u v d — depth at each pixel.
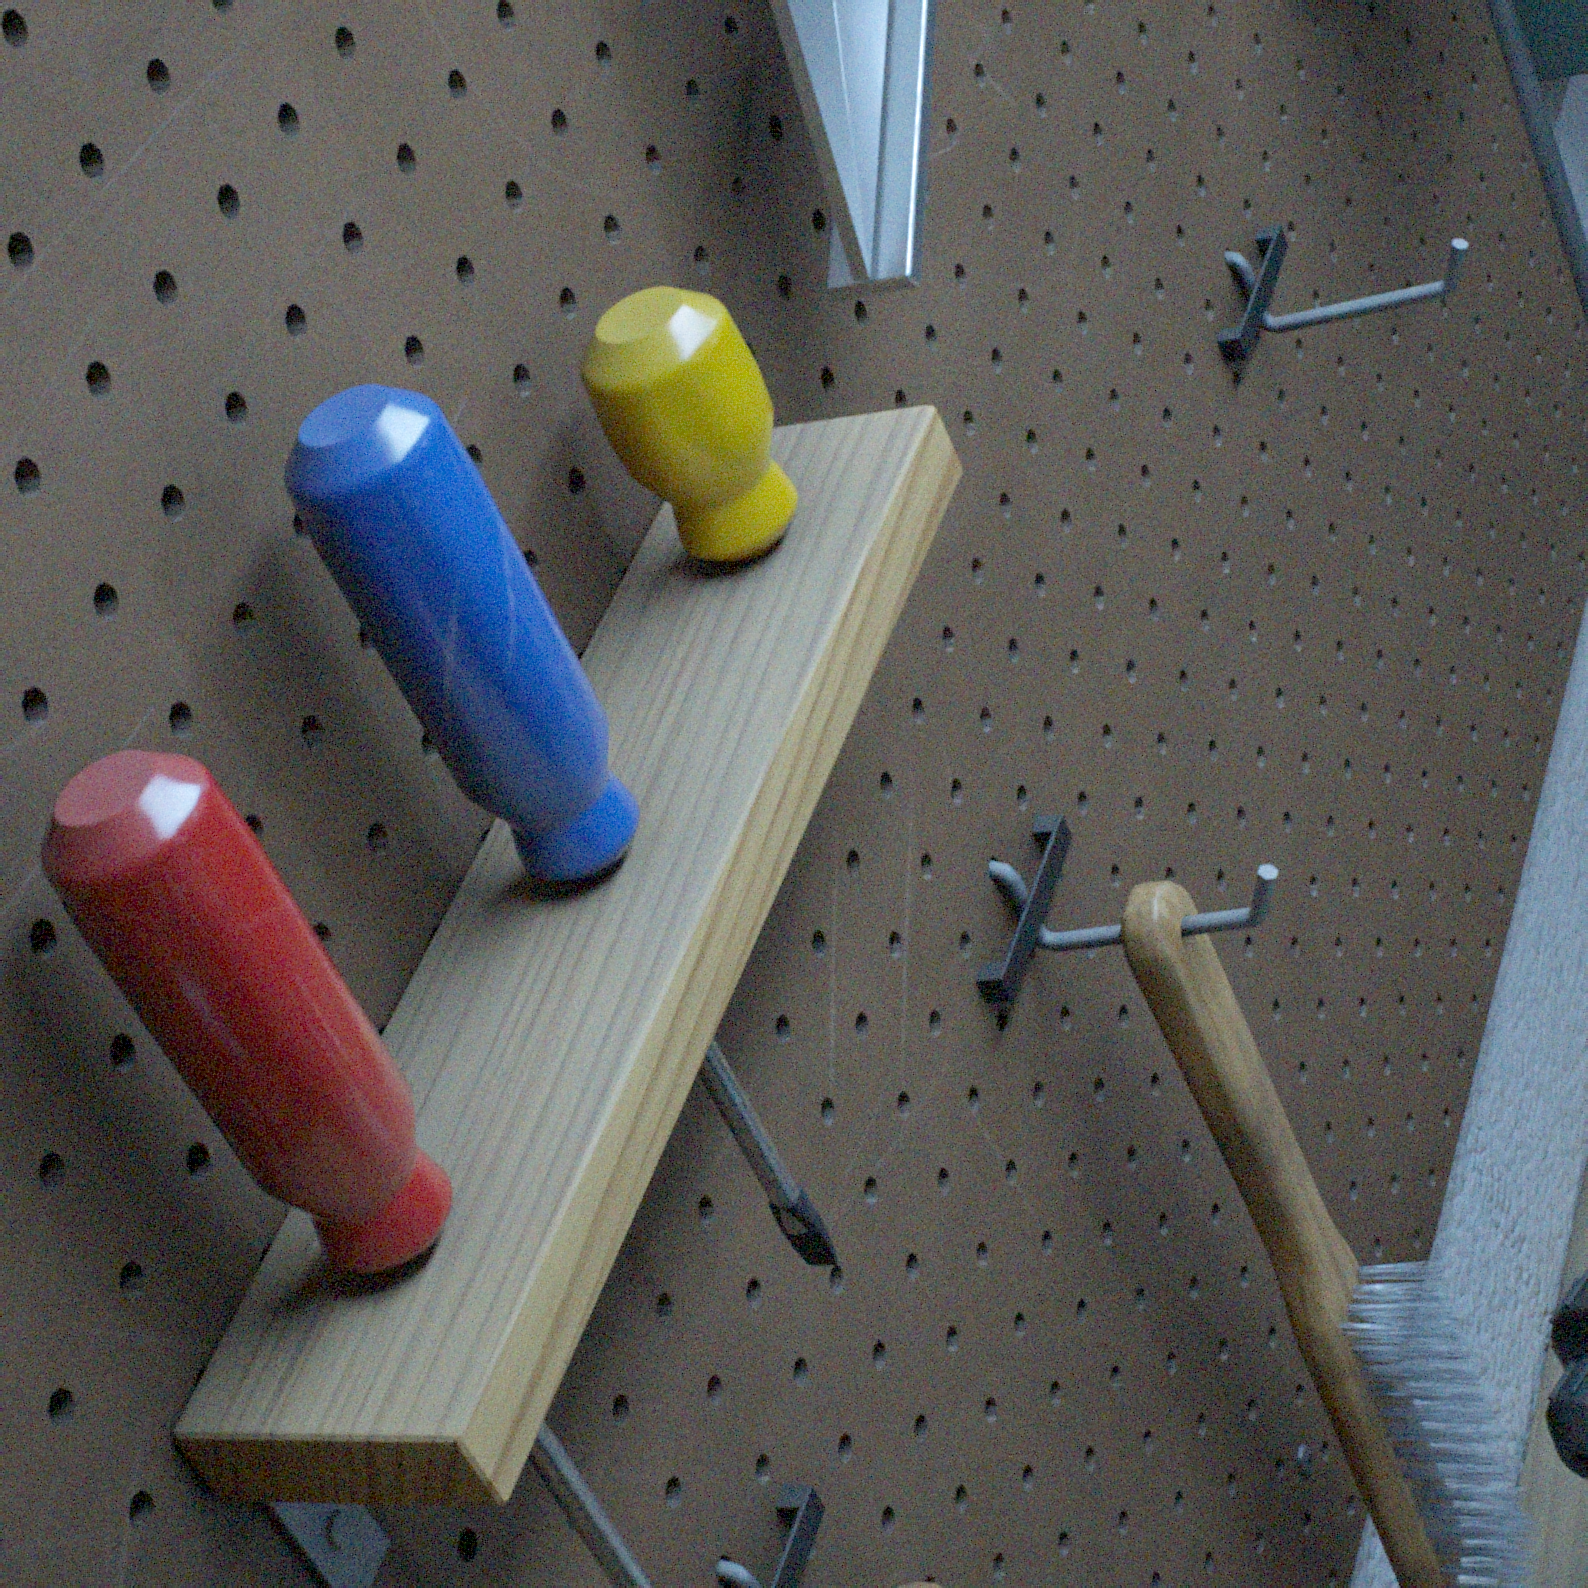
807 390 0.779
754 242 0.764
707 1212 0.715
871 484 0.691
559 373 0.689
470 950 0.626
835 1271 0.760
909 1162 0.791
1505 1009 1.265
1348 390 1.094
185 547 0.582
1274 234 1.031
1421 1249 1.087
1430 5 1.203
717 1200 0.716
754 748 0.638
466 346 0.661
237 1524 0.573
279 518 0.606
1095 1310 0.872
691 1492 0.697
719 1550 0.705
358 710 0.621
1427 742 1.132
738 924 0.619
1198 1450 0.921
